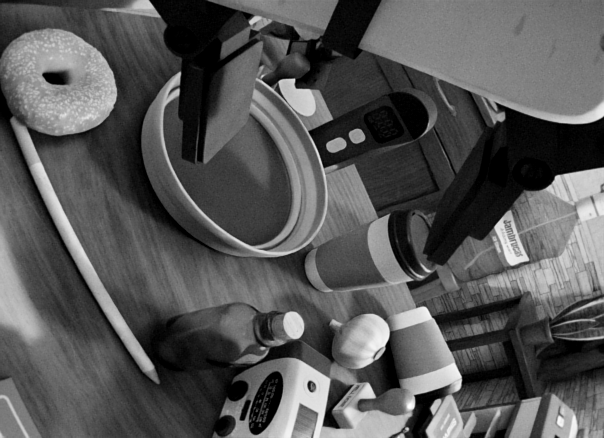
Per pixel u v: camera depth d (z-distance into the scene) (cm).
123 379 25.0
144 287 28.8
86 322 24.7
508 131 9.9
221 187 37.0
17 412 18.8
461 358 191.3
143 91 34.5
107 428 22.7
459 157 132.1
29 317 21.9
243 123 16.1
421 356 44.4
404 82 135.6
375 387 44.1
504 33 7.0
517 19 6.7
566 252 160.1
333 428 37.2
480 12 6.9
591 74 6.9
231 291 34.6
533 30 6.7
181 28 11.4
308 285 41.9
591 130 9.4
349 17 7.8
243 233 37.4
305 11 8.1
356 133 45.4
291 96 51.0
